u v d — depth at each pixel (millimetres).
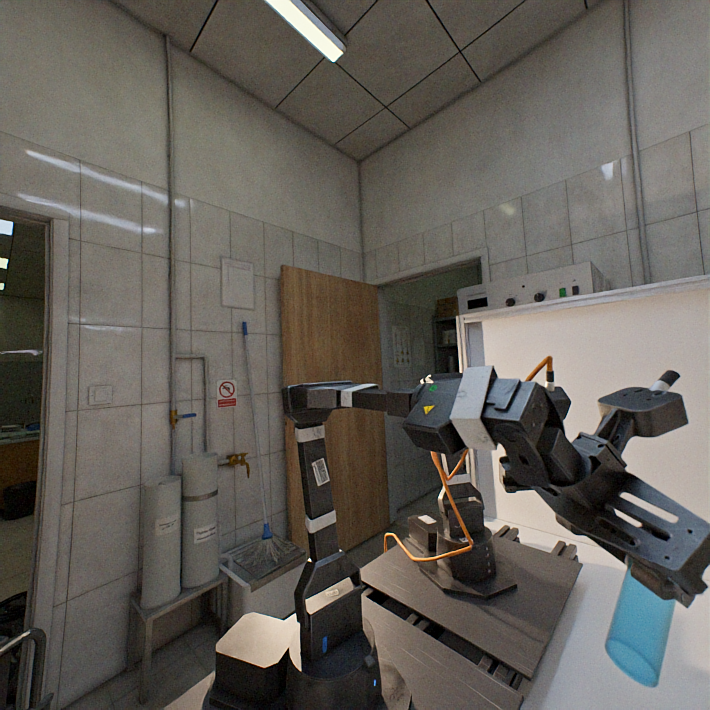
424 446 332
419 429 316
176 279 1931
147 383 1777
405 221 2843
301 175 2697
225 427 2059
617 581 802
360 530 2605
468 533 729
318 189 2820
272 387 2327
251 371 2222
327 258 2824
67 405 1542
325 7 1889
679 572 229
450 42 2119
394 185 2933
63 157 1624
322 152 2895
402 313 3543
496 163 2333
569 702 534
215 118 2202
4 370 6943
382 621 634
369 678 456
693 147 1695
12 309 7402
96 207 1691
